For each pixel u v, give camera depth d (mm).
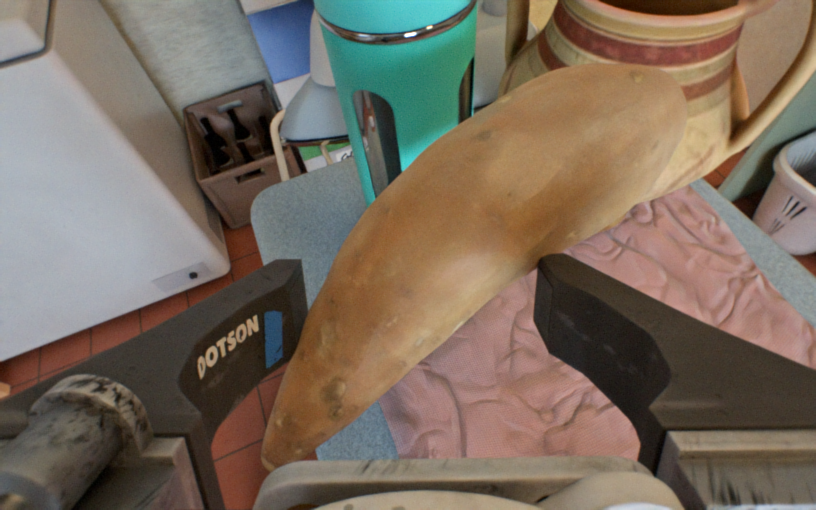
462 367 298
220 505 84
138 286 1259
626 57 219
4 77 753
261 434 1137
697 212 352
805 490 63
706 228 343
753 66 1415
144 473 68
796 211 1171
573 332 124
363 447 276
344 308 127
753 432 70
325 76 405
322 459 276
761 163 1265
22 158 866
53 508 56
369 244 129
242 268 1432
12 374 1289
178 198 1132
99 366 91
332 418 125
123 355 94
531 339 305
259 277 131
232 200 1424
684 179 247
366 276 126
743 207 1405
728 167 1500
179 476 70
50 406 65
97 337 1334
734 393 78
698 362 87
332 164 421
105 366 91
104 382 67
